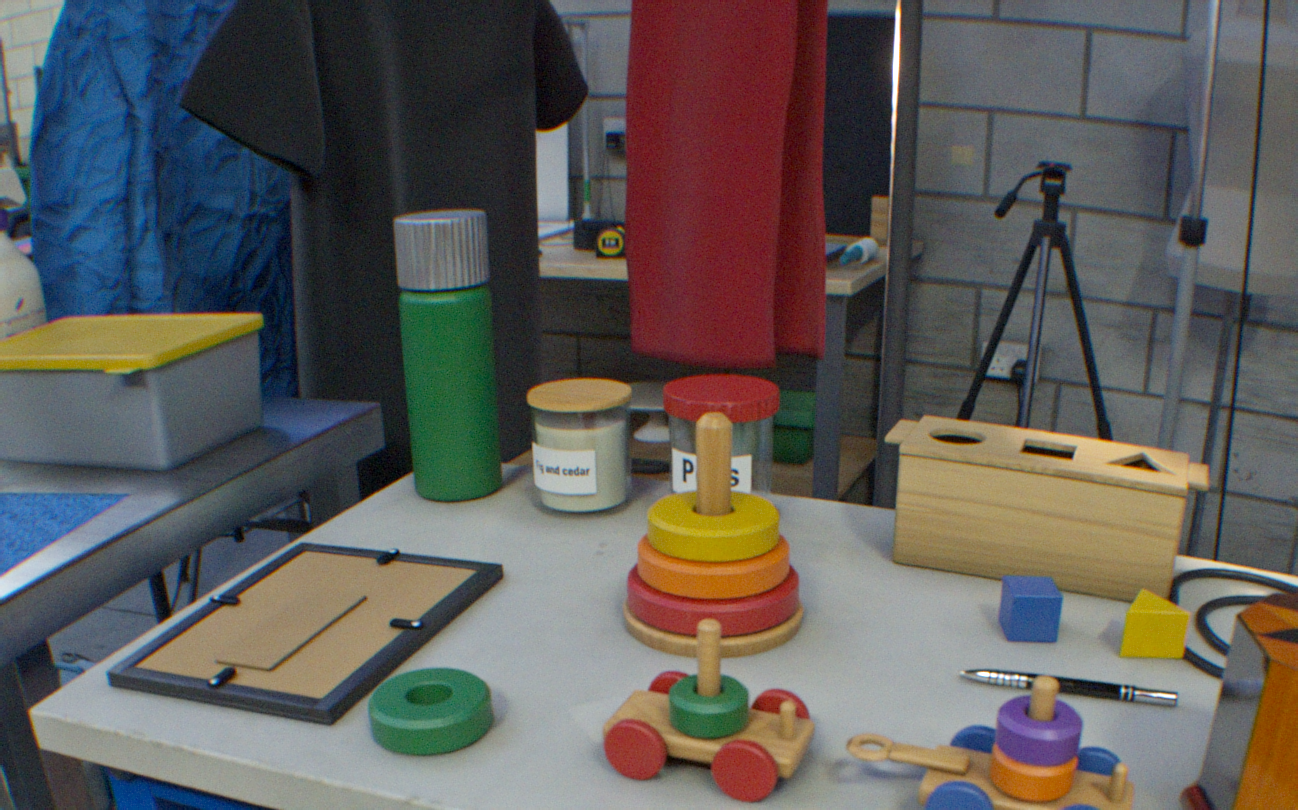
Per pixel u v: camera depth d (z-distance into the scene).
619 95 3.006
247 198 1.378
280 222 1.452
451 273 0.917
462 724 0.672
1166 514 0.817
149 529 0.873
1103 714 0.721
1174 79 2.537
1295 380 2.808
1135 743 0.693
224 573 3.090
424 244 0.902
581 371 3.470
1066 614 0.841
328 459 1.068
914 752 0.624
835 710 0.721
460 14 1.231
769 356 1.262
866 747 0.686
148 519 0.870
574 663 0.769
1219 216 2.387
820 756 0.677
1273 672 0.532
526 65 1.381
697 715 0.635
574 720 0.709
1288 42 2.130
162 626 0.823
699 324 1.243
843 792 0.647
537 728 0.701
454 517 0.992
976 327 3.035
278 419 1.086
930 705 0.727
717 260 1.204
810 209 1.229
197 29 1.213
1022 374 2.990
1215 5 1.522
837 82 2.667
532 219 1.490
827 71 2.661
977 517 0.868
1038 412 3.092
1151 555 0.836
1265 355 2.805
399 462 1.321
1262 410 2.877
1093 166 2.716
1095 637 0.811
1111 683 0.734
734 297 1.223
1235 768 0.572
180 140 1.260
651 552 0.776
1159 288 2.816
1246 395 2.873
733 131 1.135
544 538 0.949
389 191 1.169
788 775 0.632
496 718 0.711
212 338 0.960
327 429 1.056
